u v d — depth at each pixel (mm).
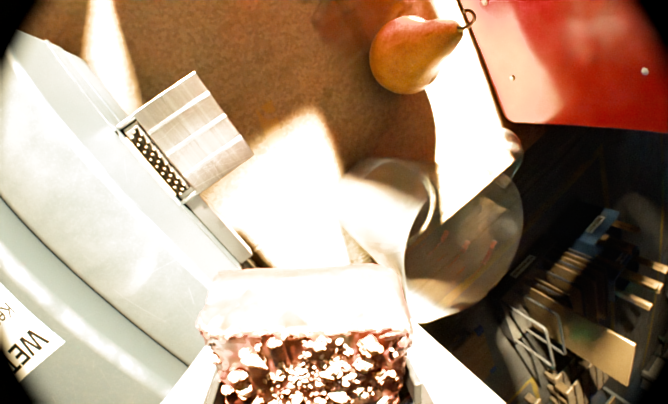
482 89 382
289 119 302
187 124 206
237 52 270
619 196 2301
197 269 158
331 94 312
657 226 2865
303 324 73
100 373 125
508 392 2387
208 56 262
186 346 164
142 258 144
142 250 144
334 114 318
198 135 209
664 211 2871
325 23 291
